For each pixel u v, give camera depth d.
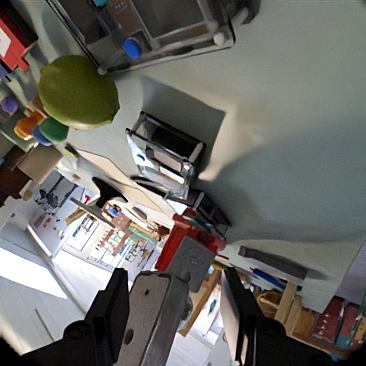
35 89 0.331
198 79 0.149
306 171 0.168
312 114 0.125
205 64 0.136
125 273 0.116
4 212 1.069
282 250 0.350
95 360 0.064
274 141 0.160
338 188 0.163
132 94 0.205
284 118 0.138
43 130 0.237
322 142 0.137
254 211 0.281
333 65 0.096
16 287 2.975
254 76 0.125
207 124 0.185
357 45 0.083
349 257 0.247
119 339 0.097
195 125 0.194
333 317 3.433
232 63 0.125
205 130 0.193
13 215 1.142
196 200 0.311
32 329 2.261
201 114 0.178
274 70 0.115
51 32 0.185
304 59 0.102
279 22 0.094
